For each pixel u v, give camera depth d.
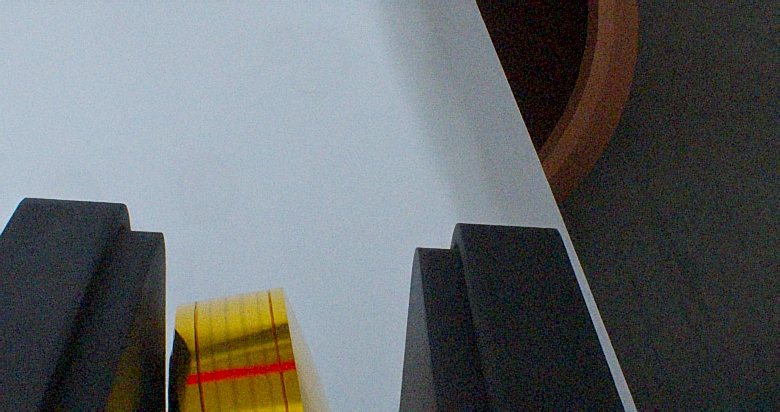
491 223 0.104
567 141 0.234
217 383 0.062
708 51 0.305
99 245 0.059
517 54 0.317
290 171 0.109
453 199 0.104
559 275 0.060
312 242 0.108
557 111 0.312
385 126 0.106
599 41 0.232
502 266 0.060
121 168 0.116
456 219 0.104
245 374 0.062
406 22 0.107
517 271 0.060
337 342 0.107
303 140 0.109
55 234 0.060
